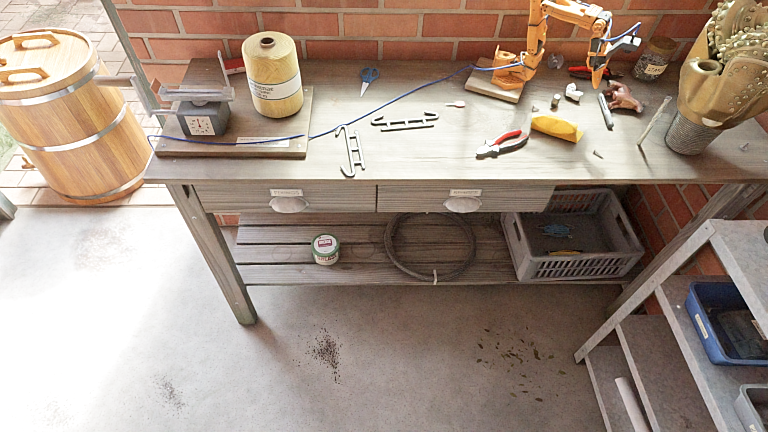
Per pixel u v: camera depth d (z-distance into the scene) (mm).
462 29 1334
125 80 1055
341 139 1170
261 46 1069
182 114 1087
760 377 1089
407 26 1323
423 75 1348
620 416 1512
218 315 1808
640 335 1412
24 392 1616
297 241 1744
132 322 1783
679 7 1300
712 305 1200
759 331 1108
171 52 1375
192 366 1681
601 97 1278
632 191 1848
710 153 1166
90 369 1668
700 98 1025
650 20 1328
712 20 976
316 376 1668
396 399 1624
